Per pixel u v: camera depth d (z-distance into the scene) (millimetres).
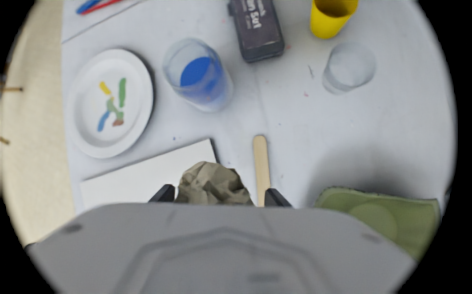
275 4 357
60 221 1295
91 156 412
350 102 316
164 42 397
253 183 338
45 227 1327
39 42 1521
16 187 1441
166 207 66
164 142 378
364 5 322
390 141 298
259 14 335
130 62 391
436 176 276
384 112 303
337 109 320
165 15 403
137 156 387
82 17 458
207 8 384
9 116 1538
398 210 266
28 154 1423
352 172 307
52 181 1338
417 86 294
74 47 453
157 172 364
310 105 329
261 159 333
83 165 415
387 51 309
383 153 299
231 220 59
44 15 1556
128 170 377
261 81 350
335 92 323
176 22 396
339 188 253
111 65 411
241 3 344
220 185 124
